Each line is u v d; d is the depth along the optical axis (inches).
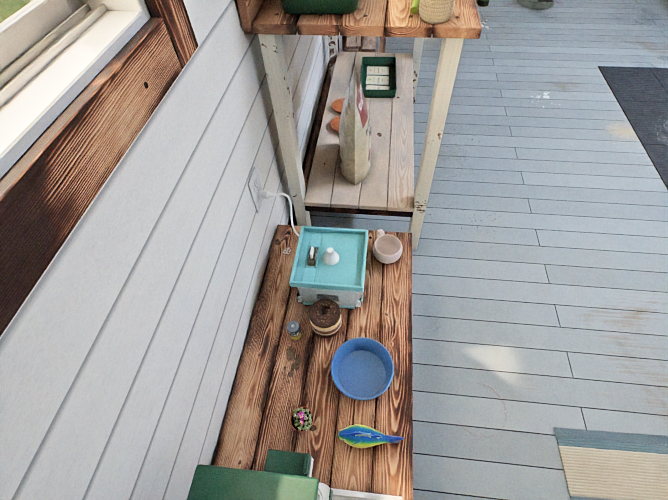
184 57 23.22
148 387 23.12
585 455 42.03
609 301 53.37
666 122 76.69
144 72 19.50
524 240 60.08
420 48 73.62
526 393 46.25
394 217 63.59
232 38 31.88
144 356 22.48
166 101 22.91
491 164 70.80
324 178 55.56
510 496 40.10
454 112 80.80
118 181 19.19
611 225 61.47
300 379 37.43
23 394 14.69
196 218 27.76
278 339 40.00
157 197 22.68
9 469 14.32
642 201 64.41
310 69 65.04
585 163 70.35
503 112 80.37
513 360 48.70
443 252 59.06
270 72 37.37
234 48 32.44
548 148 73.12
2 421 13.91
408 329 40.29
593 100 82.19
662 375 47.16
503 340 50.32
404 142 60.03
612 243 59.33
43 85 15.84
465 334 50.95
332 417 35.26
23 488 14.97
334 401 36.10
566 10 108.84
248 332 40.56
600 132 75.63
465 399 46.00
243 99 35.32
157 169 22.48
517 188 66.93
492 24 104.73
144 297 22.08
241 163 35.95
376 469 32.70
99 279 18.34
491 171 69.67
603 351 49.13
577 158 71.22
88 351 17.95
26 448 14.98
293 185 50.22
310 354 38.94
